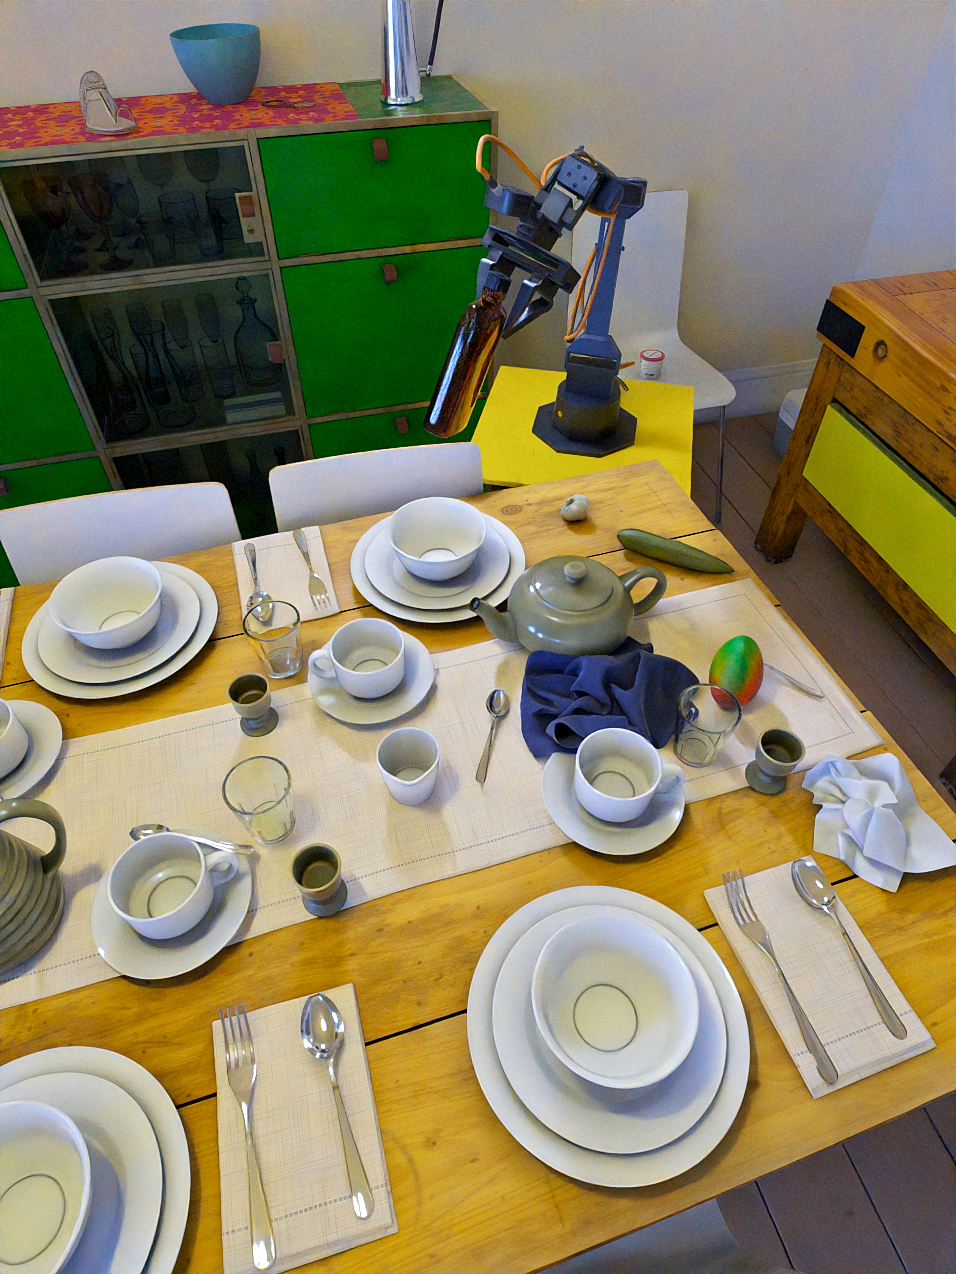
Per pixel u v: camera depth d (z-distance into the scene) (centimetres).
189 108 158.8
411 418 203.3
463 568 105.4
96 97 166.9
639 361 220.3
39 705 93.0
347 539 117.7
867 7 195.5
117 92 167.3
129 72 165.4
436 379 197.1
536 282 96.1
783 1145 63.9
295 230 162.7
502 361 241.2
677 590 109.9
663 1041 65.7
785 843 83.0
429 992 72.5
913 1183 123.2
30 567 116.0
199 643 99.8
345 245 167.6
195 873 78.6
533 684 96.0
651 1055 65.3
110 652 100.1
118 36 160.6
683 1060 66.7
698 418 276.5
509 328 99.7
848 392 178.9
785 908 77.4
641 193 118.0
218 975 73.5
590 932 69.3
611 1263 82.8
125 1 156.8
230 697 88.3
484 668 99.9
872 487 176.4
